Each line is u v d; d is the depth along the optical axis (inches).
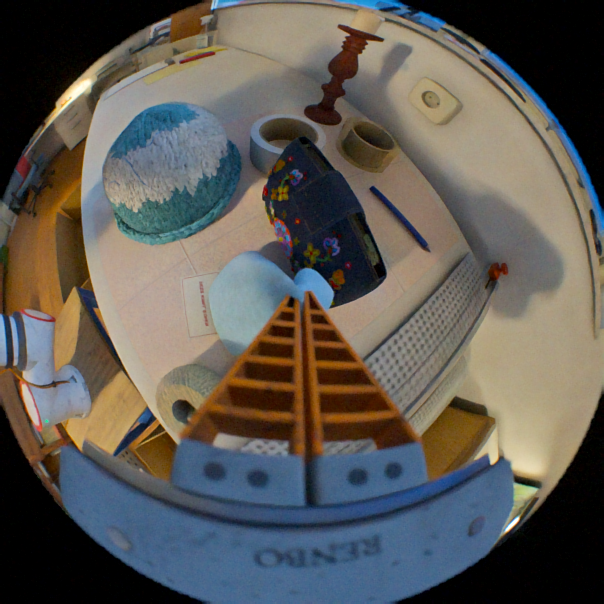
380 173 12.05
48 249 26.71
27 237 21.49
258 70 12.20
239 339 7.34
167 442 20.88
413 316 11.05
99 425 11.48
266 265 5.35
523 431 12.19
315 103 12.29
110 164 4.64
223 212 9.61
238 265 7.35
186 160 6.16
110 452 11.13
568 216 3.47
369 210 11.32
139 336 8.05
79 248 20.78
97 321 14.24
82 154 30.65
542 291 8.60
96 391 12.16
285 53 12.39
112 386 12.81
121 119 8.65
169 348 8.33
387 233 11.35
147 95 9.42
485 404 19.88
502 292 13.12
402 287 11.07
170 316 8.53
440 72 5.19
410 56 5.51
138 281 8.34
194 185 7.22
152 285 8.49
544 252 7.28
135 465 25.70
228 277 7.39
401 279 11.12
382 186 11.87
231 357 8.88
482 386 19.73
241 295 5.83
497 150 6.85
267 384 2.10
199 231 9.26
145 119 4.30
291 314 3.33
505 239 10.67
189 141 5.75
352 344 10.10
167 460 18.14
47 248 26.54
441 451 18.33
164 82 9.98
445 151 11.03
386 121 13.34
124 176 5.16
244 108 10.91
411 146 13.42
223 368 8.74
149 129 4.59
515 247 10.02
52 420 5.23
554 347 7.90
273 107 11.39
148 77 9.60
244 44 12.92
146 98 9.37
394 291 10.92
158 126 4.74
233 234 9.58
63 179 28.16
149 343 8.13
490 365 17.47
